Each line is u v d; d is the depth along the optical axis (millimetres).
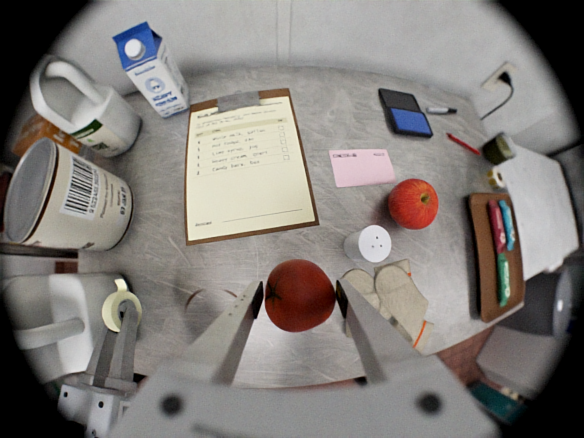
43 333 90
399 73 381
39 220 113
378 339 73
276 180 306
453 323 274
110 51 219
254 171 308
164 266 273
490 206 313
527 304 632
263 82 356
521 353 714
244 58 343
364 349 77
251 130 324
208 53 311
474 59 273
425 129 340
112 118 237
